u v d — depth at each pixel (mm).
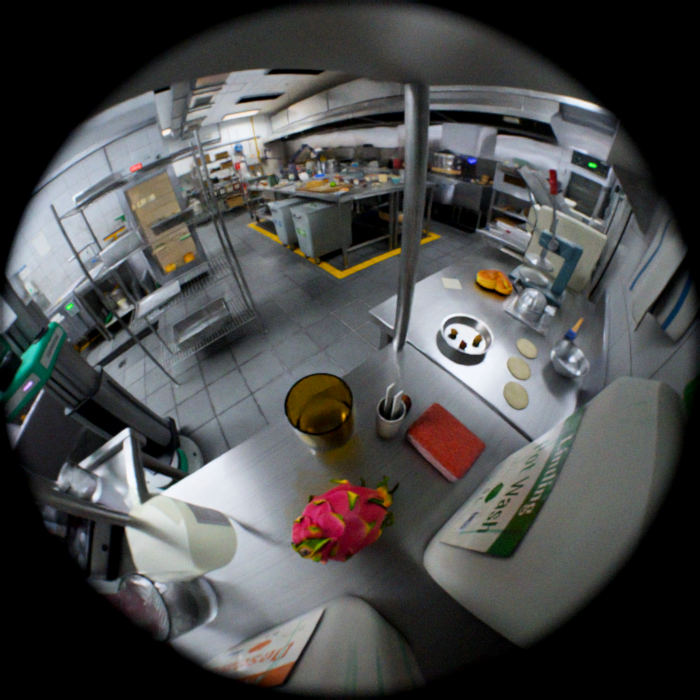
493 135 2409
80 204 525
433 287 784
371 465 269
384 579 173
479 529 124
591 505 50
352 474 262
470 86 1744
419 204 217
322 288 2223
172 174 1566
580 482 66
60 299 1316
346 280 2292
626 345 317
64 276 1468
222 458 277
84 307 1584
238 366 1627
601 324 515
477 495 202
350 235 2549
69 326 1492
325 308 2006
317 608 140
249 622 129
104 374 708
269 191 2851
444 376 350
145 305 1247
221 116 4296
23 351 300
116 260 860
